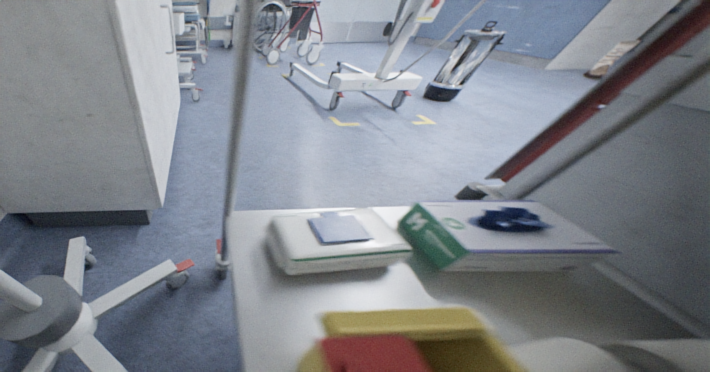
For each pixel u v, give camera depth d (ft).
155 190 2.264
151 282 1.719
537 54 8.259
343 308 1.007
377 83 4.976
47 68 1.443
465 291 1.059
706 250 1.220
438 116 5.121
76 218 2.632
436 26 11.731
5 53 1.378
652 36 1.313
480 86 6.765
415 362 0.485
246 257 1.211
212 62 9.724
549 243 1.033
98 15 1.259
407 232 1.322
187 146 4.204
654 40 1.312
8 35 1.314
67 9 1.237
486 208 1.206
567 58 7.918
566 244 1.027
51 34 1.316
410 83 4.995
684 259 1.277
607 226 1.517
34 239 2.601
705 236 1.222
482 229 1.098
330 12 12.333
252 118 5.150
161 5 2.643
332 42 13.346
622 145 1.455
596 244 1.026
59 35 1.320
